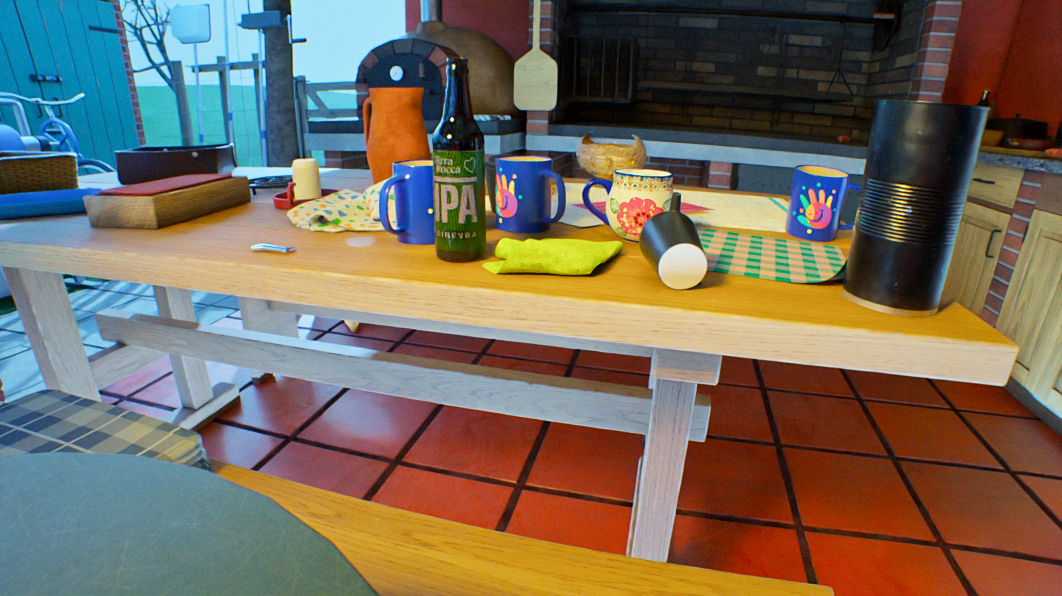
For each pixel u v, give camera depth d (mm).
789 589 546
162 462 325
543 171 724
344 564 260
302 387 1806
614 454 1515
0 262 696
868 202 489
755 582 557
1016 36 2776
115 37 4243
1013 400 1800
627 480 1406
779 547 1170
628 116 3417
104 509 282
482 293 526
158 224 750
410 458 1468
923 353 444
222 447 1459
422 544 605
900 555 1131
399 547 599
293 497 666
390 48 2623
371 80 2695
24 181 1026
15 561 245
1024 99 2677
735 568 1115
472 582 556
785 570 1105
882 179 469
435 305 543
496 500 1321
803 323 463
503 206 745
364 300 562
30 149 2397
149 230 744
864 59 2960
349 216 766
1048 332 1637
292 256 618
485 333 1664
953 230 456
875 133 474
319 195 940
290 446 1487
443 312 544
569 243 623
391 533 619
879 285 489
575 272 559
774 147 2578
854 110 3076
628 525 1247
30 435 647
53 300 1083
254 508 293
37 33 3687
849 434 1605
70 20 3887
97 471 312
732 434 1612
